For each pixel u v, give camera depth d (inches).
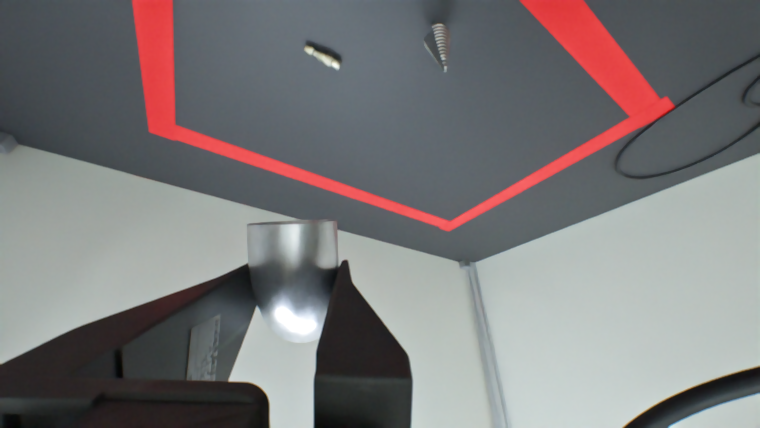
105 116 16.51
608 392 22.14
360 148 18.81
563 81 14.49
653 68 13.87
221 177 21.60
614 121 16.78
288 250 3.84
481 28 12.28
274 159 19.79
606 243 25.32
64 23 12.13
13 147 18.13
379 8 11.62
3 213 16.55
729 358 17.65
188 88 14.88
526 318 29.57
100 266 17.74
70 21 12.06
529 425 26.28
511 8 11.61
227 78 14.38
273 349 20.71
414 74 14.17
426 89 14.91
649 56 13.35
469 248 33.67
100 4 11.51
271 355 20.45
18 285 15.50
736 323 17.82
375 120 16.74
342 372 2.12
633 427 3.16
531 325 28.90
